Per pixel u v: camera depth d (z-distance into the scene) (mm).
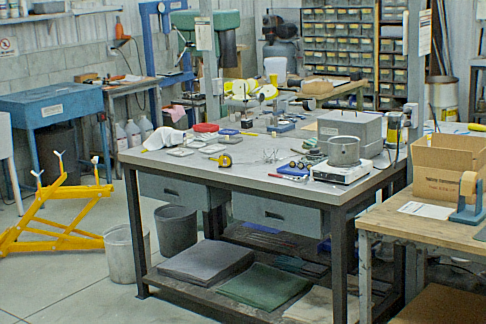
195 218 4436
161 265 3895
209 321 3622
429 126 3809
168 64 7256
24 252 4689
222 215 4512
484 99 6760
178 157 3520
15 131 5892
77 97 5646
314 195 2892
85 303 3908
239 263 3915
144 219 5164
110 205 5521
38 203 4419
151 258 4459
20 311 3863
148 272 3938
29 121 5313
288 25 7637
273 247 4171
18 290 4124
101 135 5958
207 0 4108
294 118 4222
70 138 5754
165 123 7348
